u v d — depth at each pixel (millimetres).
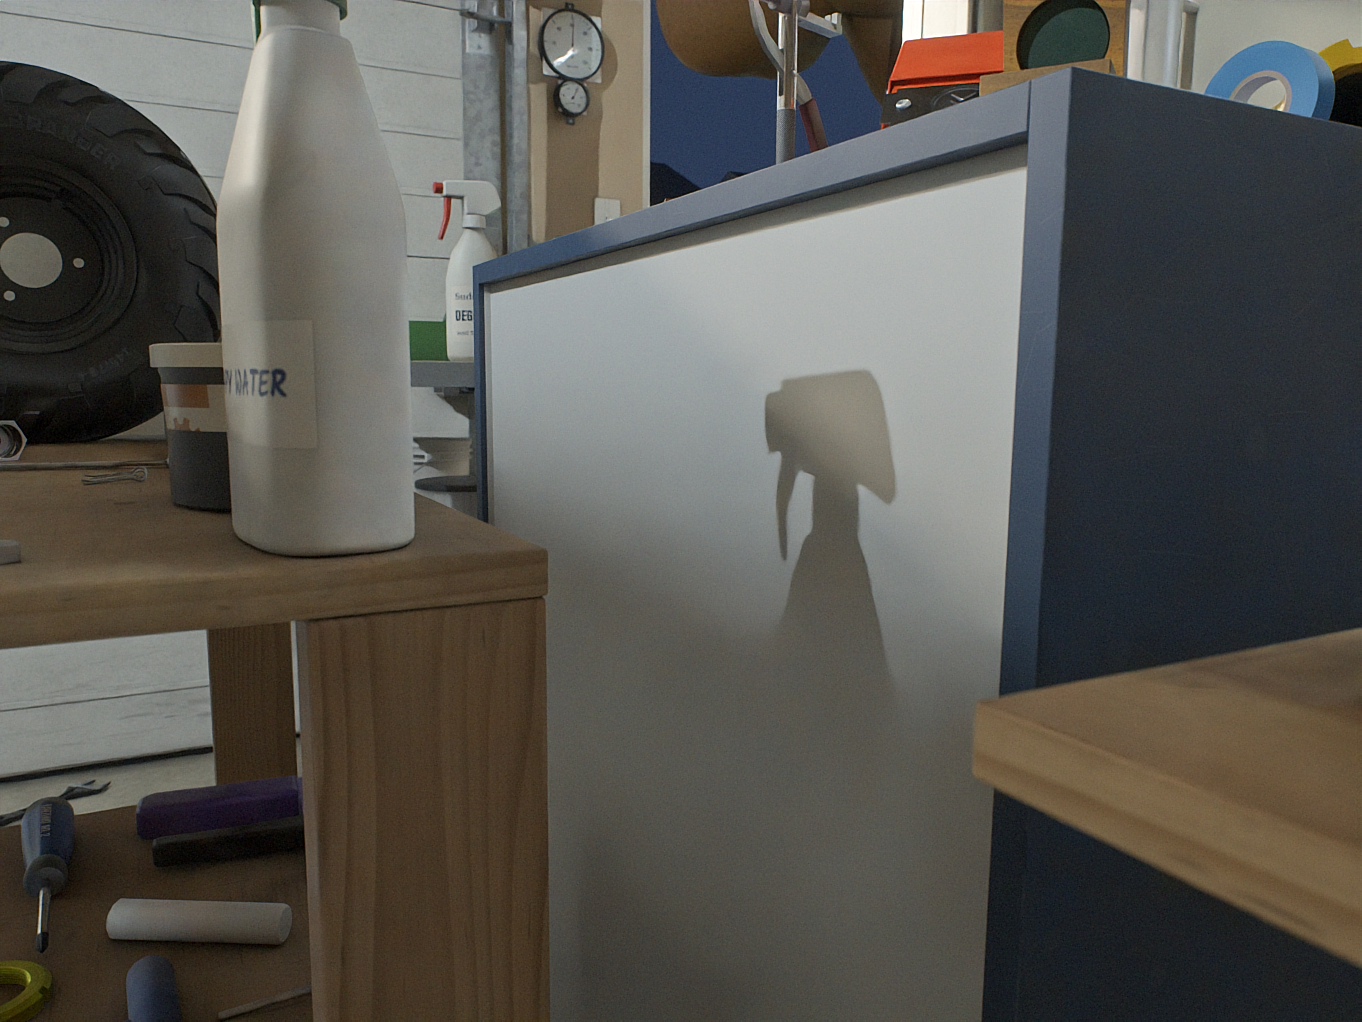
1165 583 389
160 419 2049
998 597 392
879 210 442
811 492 500
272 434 356
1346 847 145
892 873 461
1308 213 402
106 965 539
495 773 389
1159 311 368
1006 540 387
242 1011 496
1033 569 361
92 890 617
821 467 491
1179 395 379
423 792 376
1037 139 348
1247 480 405
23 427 921
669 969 678
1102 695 212
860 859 481
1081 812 186
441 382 1557
